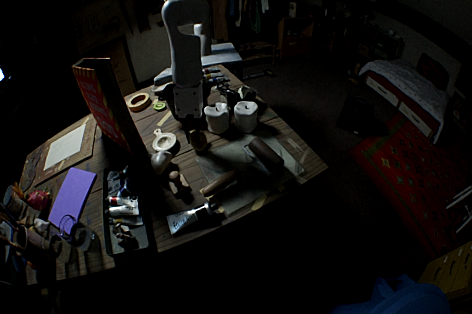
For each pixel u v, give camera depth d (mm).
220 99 730
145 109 706
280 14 2331
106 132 580
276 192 475
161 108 688
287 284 898
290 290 871
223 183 453
